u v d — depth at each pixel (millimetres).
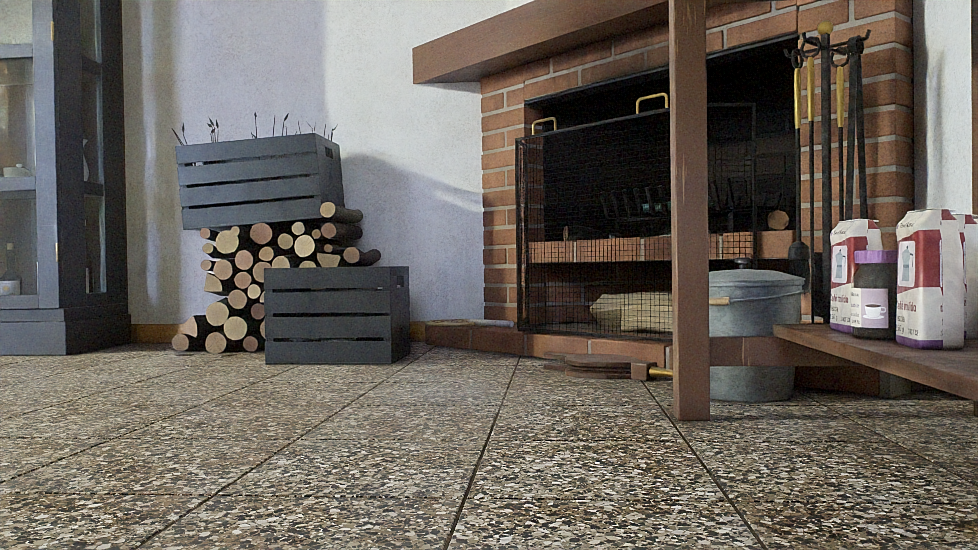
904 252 988
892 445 1156
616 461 1087
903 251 991
